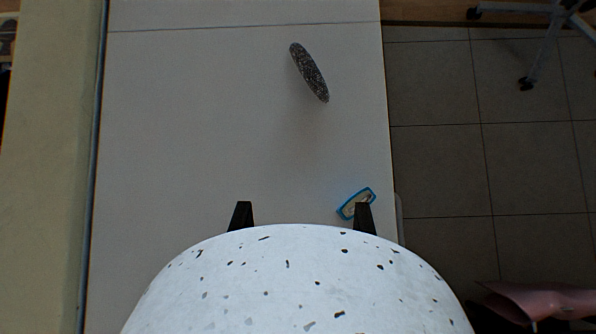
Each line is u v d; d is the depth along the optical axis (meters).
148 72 0.343
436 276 0.065
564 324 0.955
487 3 1.118
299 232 0.064
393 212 0.314
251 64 0.343
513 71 1.171
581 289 0.865
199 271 0.059
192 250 0.068
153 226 0.315
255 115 0.333
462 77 1.170
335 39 0.346
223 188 0.321
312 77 0.321
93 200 0.332
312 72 0.321
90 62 0.334
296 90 0.337
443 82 1.168
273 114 0.333
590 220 1.077
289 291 0.051
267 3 0.355
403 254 0.065
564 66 1.171
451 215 1.088
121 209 0.319
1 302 0.285
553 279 1.047
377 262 0.059
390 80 1.173
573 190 1.095
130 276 0.308
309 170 0.322
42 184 0.303
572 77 1.164
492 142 1.128
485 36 1.196
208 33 0.350
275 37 0.348
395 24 1.208
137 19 0.354
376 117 0.330
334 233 0.065
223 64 0.343
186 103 0.336
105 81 0.342
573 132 1.129
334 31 0.348
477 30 1.201
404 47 1.194
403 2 1.226
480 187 1.102
